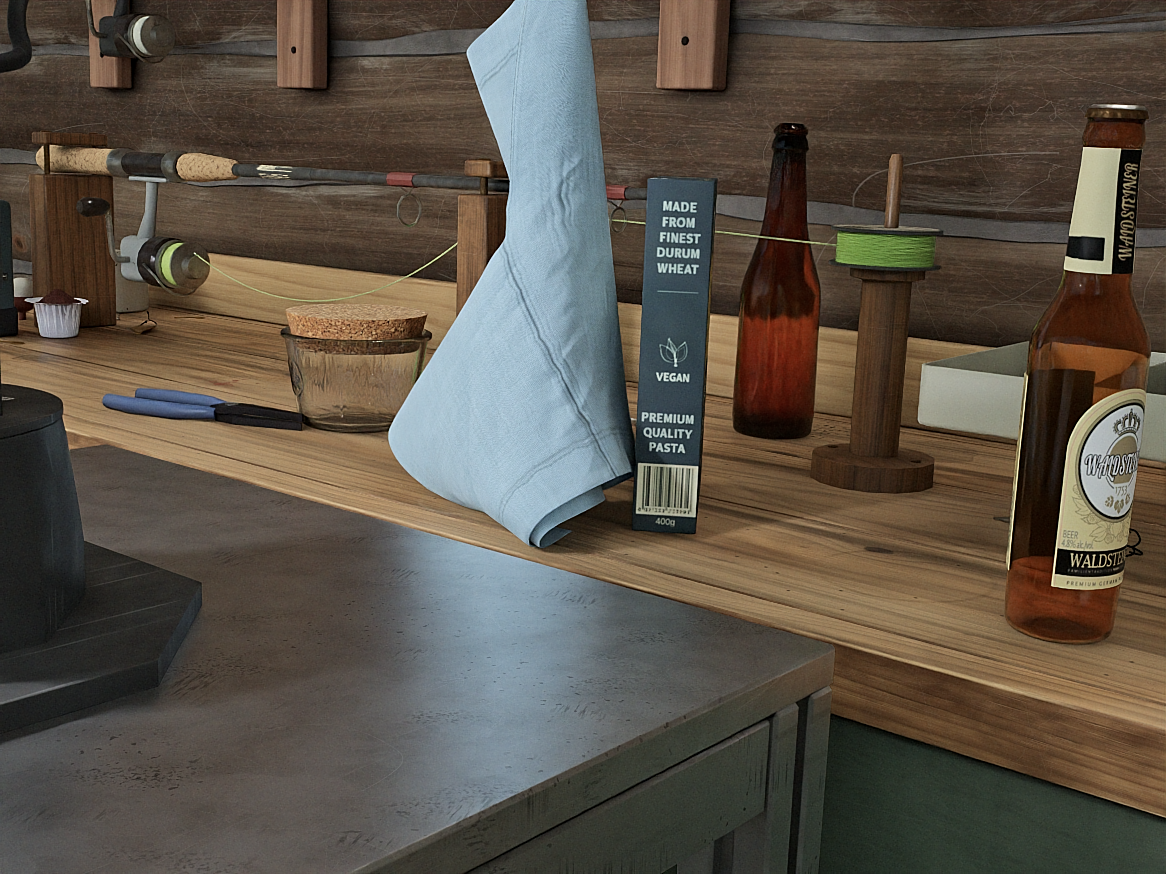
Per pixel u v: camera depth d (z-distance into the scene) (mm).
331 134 1554
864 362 906
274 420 1017
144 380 1198
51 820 368
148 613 504
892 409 908
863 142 1147
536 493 716
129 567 557
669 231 745
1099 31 1031
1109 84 1022
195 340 1449
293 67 1538
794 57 1184
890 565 731
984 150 1084
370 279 1492
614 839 436
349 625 527
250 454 930
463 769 408
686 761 464
